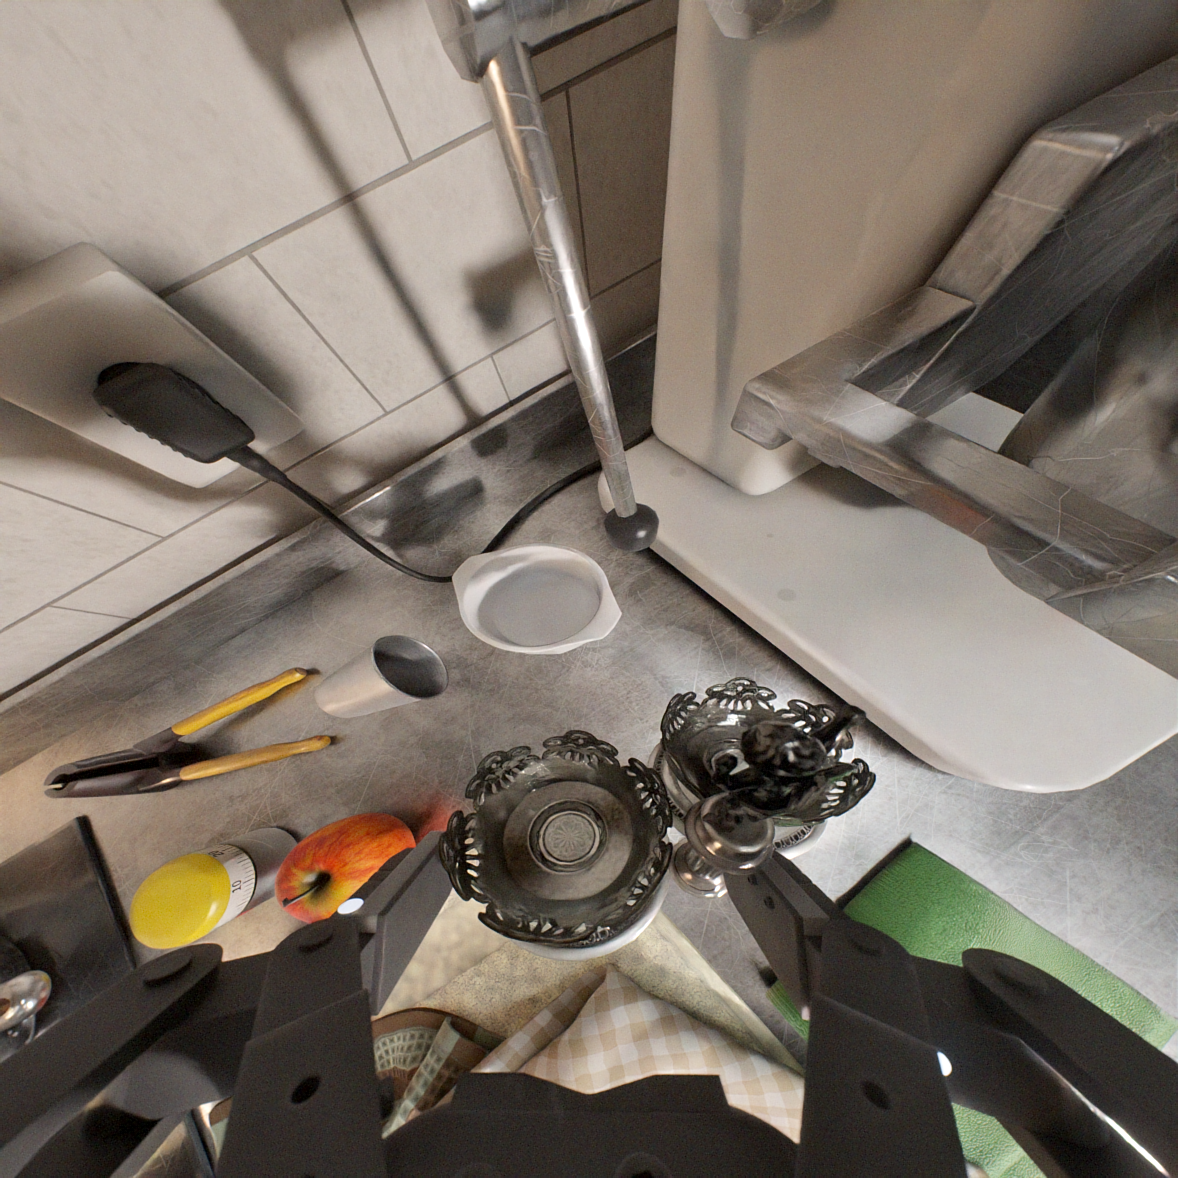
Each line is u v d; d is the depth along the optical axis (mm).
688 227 145
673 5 177
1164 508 92
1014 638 206
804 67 95
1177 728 184
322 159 158
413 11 142
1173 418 85
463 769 270
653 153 222
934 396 169
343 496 300
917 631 214
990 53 78
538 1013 205
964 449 96
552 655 290
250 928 254
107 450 198
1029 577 148
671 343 195
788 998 192
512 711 280
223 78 132
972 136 88
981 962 56
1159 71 86
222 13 123
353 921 64
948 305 113
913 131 91
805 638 222
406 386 256
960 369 154
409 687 293
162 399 155
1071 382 110
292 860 207
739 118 111
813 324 139
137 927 206
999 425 250
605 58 179
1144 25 80
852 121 96
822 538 241
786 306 141
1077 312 254
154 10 117
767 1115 179
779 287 138
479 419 310
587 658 286
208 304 175
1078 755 185
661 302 183
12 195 129
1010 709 195
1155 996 187
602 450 153
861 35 86
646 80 193
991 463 94
